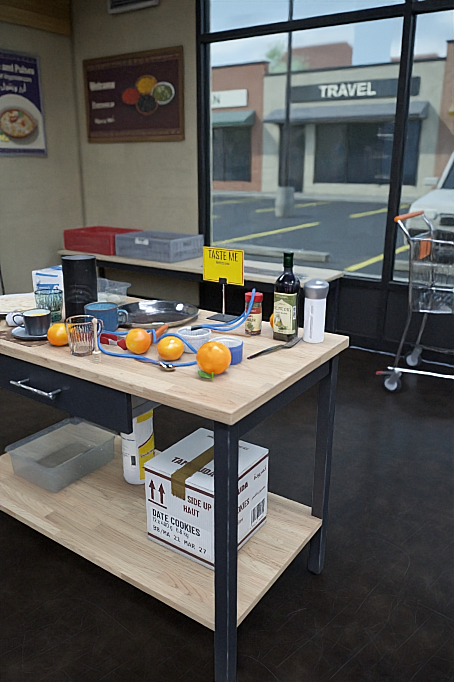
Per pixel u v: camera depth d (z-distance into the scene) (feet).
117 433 8.827
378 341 12.585
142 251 13.826
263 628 5.119
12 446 8.409
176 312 5.857
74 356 4.544
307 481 7.503
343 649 4.892
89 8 14.924
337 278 12.400
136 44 14.340
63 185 16.207
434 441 8.580
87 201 16.812
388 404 9.899
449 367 11.694
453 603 5.404
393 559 6.016
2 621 5.182
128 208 15.927
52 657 4.804
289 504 5.781
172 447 5.285
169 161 14.676
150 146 14.912
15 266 15.338
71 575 5.775
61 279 6.241
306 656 4.823
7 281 15.210
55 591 5.556
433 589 5.585
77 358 4.498
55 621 5.188
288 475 7.648
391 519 6.697
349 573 5.811
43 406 9.796
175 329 5.284
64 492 5.982
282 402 4.359
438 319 11.754
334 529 6.516
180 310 5.937
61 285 6.266
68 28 15.337
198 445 5.323
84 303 5.313
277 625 5.152
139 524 5.456
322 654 4.843
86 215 16.988
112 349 4.716
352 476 7.622
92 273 5.303
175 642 4.965
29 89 14.712
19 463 6.556
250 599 4.515
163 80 14.116
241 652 4.864
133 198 15.723
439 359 11.892
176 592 4.588
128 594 5.523
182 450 5.230
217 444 3.762
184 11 13.298
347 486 7.386
